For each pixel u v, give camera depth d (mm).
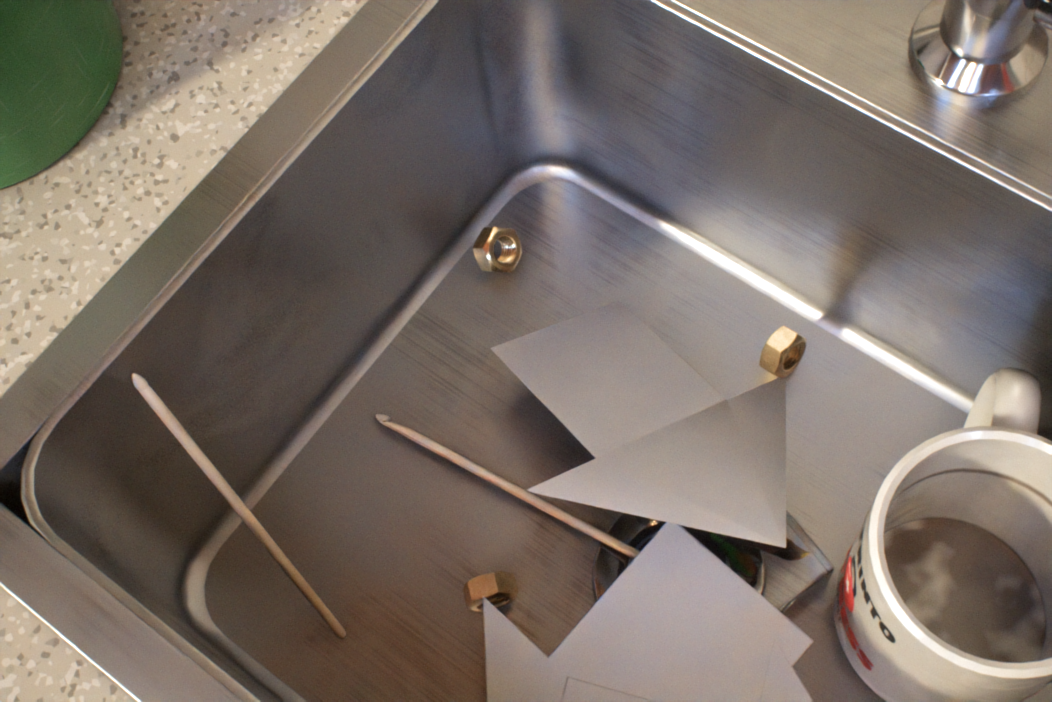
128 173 449
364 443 557
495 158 578
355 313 545
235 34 469
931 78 427
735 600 492
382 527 541
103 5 453
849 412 543
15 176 446
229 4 475
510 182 600
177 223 437
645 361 545
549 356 538
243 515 474
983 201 430
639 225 588
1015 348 488
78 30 432
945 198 442
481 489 544
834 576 516
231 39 468
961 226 449
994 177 418
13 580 391
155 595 495
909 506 492
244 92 459
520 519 537
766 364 542
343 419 562
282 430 547
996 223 435
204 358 465
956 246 460
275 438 546
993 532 507
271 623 529
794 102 453
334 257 504
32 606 387
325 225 486
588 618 497
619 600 497
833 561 519
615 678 490
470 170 563
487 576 508
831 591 514
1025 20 402
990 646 494
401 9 465
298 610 530
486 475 538
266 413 527
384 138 487
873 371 550
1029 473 449
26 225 444
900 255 488
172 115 457
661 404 527
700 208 557
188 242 433
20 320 429
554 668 494
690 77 482
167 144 452
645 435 512
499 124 561
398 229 537
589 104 546
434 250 577
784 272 555
